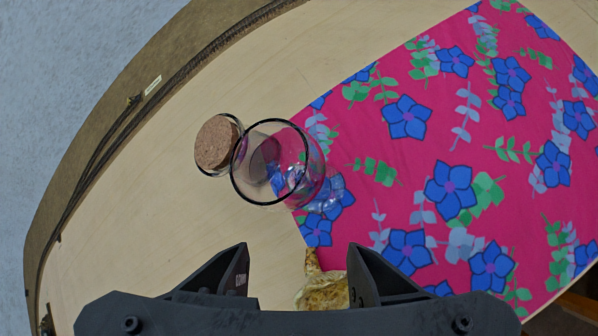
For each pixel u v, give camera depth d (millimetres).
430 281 186
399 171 216
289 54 294
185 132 334
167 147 343
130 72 466
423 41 232
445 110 211
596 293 644
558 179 156
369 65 250
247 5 354
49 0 250
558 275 139
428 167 207
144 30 438
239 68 321
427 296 83
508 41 194
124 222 354
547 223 154
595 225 130
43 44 305
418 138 215
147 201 337
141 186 351
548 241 150
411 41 238
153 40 459
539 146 169
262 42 318
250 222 262
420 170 209
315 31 289
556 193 155
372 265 107
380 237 210
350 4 280
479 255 175
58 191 539
